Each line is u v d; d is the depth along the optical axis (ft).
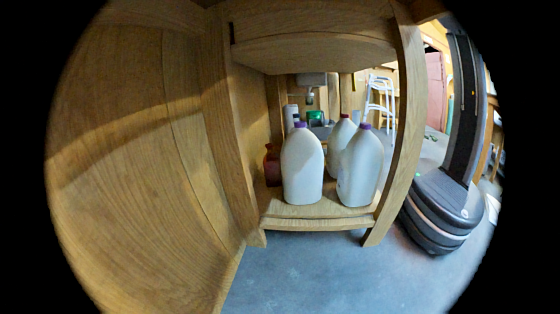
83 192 0.186
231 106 1.051
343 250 1.607
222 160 1.286
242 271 1.507
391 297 0.704
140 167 0.557
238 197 1.455
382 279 0.996
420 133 0.797
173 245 0.706
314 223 1.504
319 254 1.641
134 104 0.481
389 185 1.108
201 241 1.009
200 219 1.050
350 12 0.612
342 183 1.550
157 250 0.562
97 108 0.252
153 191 0.638
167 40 0.563
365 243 1.495
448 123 4.807
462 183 0.807
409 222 1.323
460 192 0.746
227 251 1.412
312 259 1.590
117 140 0.403
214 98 1.039
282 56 1.374
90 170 0.241
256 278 1.410
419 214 1.144
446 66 3.104
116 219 0.352
